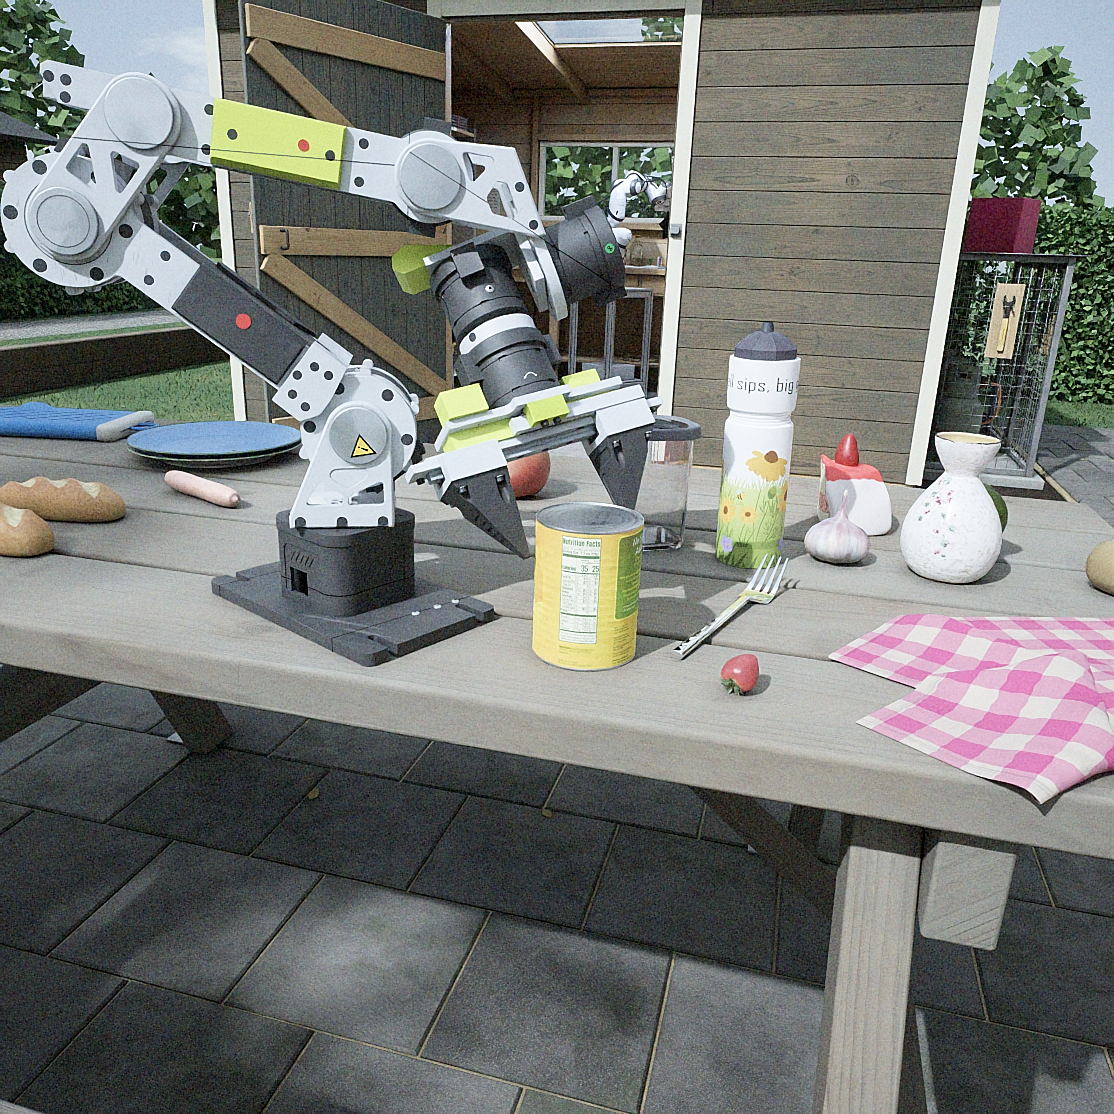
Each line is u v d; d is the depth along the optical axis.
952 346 7.439
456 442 0.630
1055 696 0.572
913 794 0.537
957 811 0.533
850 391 4.234
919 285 4.027
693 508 1.057
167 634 0.678
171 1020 1.264
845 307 4.134
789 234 4.107
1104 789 0.518
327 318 4.045
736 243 4.178
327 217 3.934
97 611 0.715
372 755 1.935
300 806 1.750
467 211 0.626
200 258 0.649
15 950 1.378
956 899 0.569
